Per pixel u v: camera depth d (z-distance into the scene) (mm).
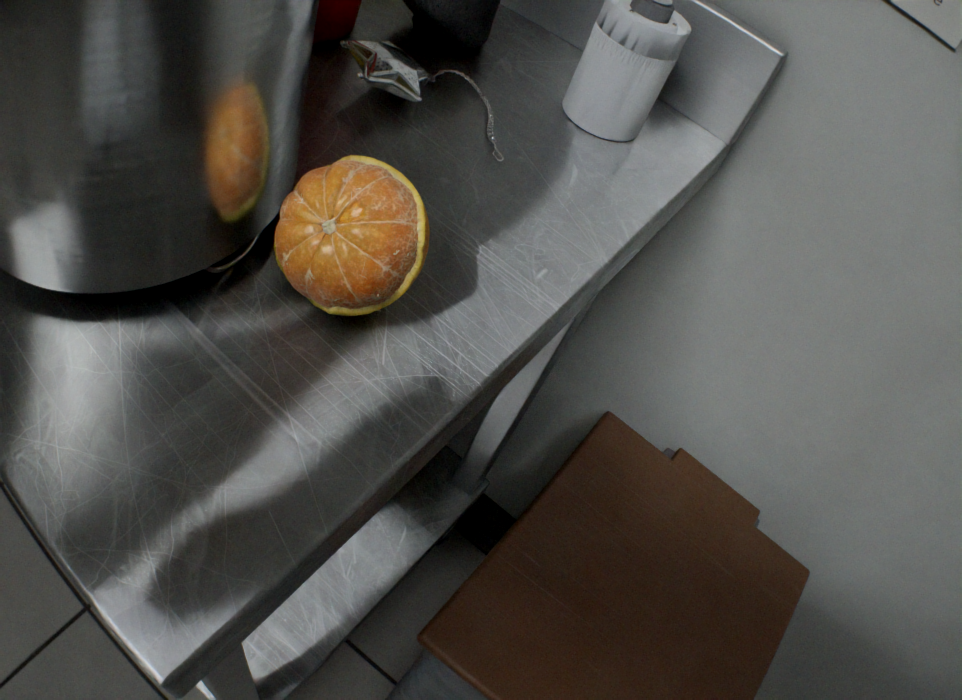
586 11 556
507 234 393
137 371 274
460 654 525
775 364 666
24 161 211
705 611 606
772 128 539
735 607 616
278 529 252
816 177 537
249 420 277
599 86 461
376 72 415
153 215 256
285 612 829
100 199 236
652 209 452
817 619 820
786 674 925
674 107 560
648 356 768
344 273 287
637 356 779
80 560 217
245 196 292
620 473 681
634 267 714
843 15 443
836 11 445
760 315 648
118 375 270
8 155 208
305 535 254
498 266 375
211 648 218
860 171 507
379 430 292
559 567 599
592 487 662
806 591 806
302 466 271
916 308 534
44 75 184
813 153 527
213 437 267
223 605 227
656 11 421
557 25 581
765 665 583
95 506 232
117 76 198
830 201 540
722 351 700
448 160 422
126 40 189
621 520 647
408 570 916
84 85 194
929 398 567
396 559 921
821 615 811
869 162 498
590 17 557
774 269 611
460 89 481
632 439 712
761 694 994
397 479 295
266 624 811
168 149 236
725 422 748
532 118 482
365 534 931
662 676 554
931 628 695
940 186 465
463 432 1089
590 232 416
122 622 209
